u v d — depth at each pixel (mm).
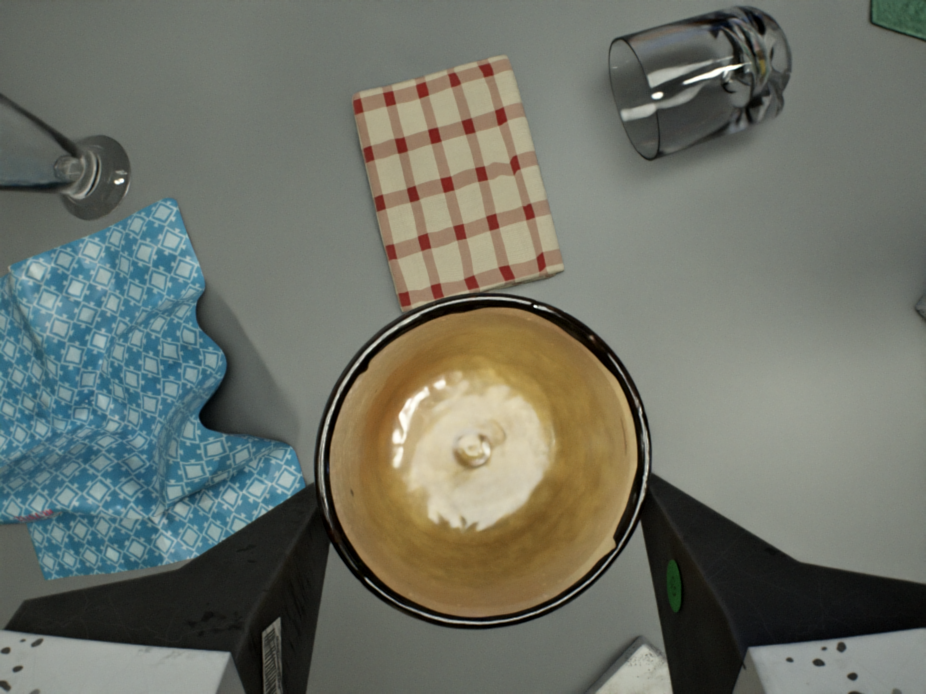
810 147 411
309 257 440
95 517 453
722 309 420
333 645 450
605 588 434
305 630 111
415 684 447
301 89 436
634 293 424
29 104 452
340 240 438
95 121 448
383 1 429
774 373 419
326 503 118
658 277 423
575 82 421
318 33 433
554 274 419
